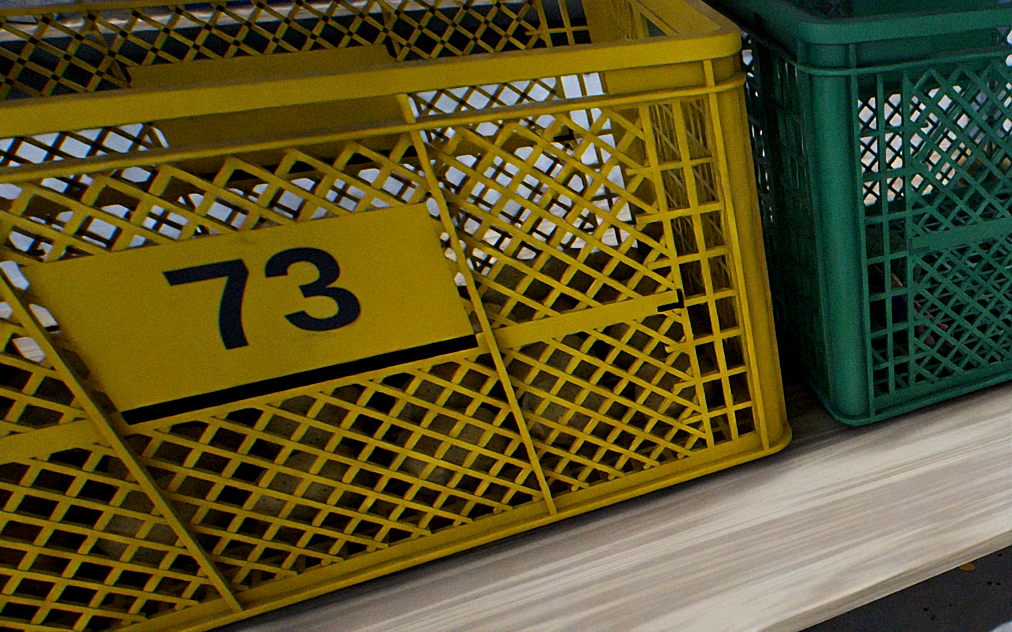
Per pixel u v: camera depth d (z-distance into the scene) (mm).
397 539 589
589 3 749
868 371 667
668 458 647
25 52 596
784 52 556
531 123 776
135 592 490
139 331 427
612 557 585
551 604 552
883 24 527
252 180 696
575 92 1957
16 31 589
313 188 720
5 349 675
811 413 720
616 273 800
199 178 407
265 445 644
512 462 564
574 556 585
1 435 422
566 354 675
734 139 526
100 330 419
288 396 476
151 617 503
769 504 631
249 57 656
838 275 619
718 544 598
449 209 468
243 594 521
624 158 498
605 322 545
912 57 554
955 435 702
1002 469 671
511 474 629
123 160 386
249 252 432
